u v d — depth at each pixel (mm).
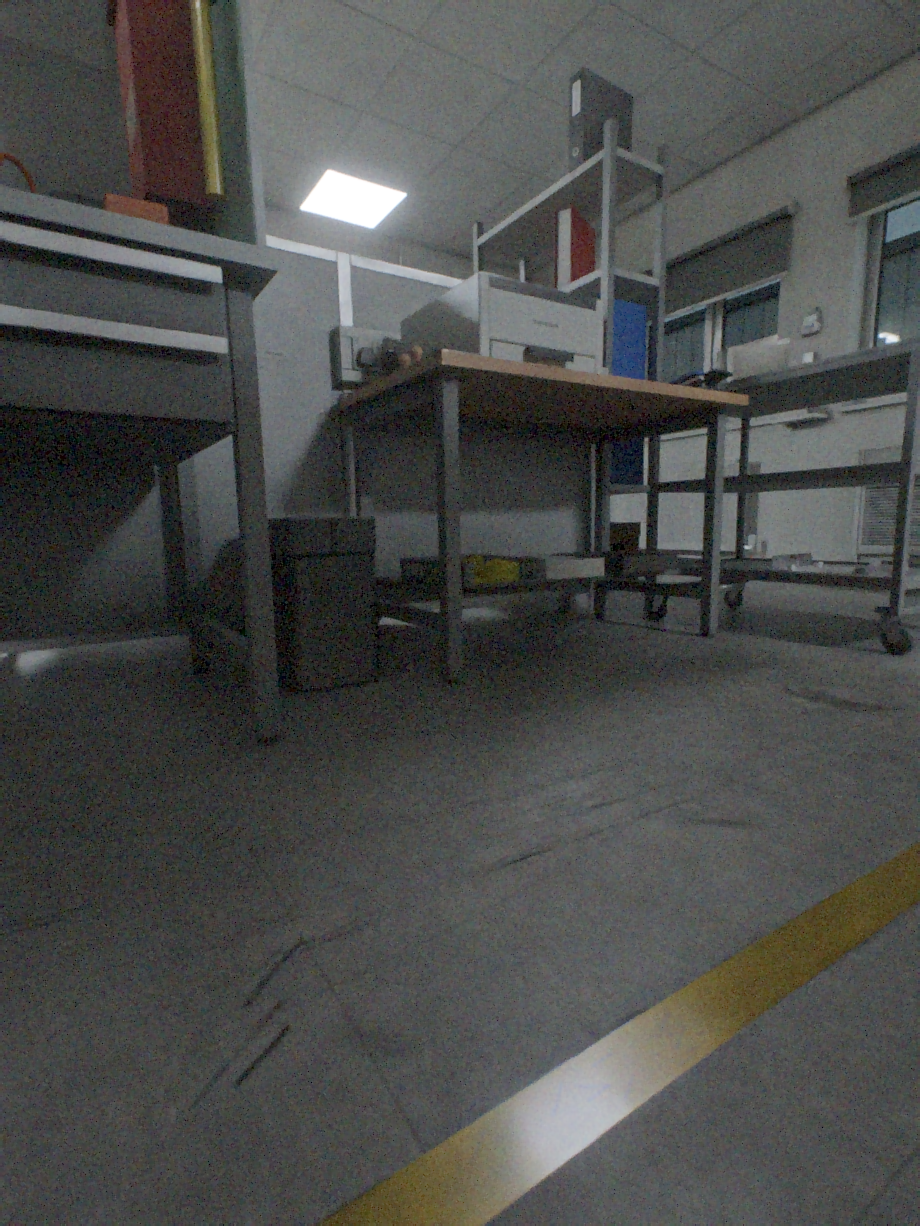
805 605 2668
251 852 732
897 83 3214
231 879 678
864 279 3504
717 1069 438
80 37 1414
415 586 1649
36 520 1474
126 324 875
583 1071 436
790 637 1970
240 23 930
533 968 535
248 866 702
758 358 2319
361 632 1484
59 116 1407
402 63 3095
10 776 978
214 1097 424
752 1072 435
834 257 3510
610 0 2768
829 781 900
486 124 3566
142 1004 506
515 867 688
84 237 859
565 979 521
